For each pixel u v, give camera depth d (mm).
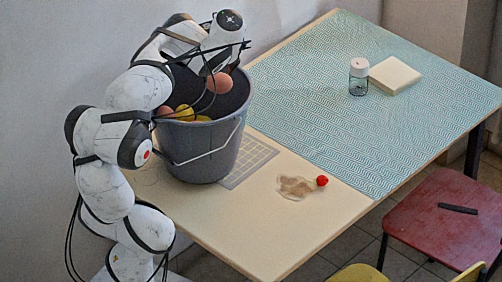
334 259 4437
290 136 3785
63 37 3423
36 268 3801
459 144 4800
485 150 4873
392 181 3632
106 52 3584
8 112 3397
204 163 3535
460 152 4841
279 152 3732
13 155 3492
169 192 3604
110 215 3037
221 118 3417
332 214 3533
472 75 4006
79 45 3486
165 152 3556
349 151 3732
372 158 3708
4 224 3597
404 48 4116
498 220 3933
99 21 3502
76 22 3434
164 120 3415
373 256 4447
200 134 3444
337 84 3974
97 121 2914
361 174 3656
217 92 3485
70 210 3794
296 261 3397
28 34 3318
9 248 3663
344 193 3597
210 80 3479
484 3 4411
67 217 3799
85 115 2933
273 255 3414
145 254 3167
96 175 2931
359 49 4112
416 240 3869
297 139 3774
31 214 3667
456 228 3908
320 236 3467
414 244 3856
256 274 3361
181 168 3566
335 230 3485
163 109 3581
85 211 3182
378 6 4587
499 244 3854
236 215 3531
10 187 3544
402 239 3873
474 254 3822
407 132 3796
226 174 3630
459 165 4808
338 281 3742
